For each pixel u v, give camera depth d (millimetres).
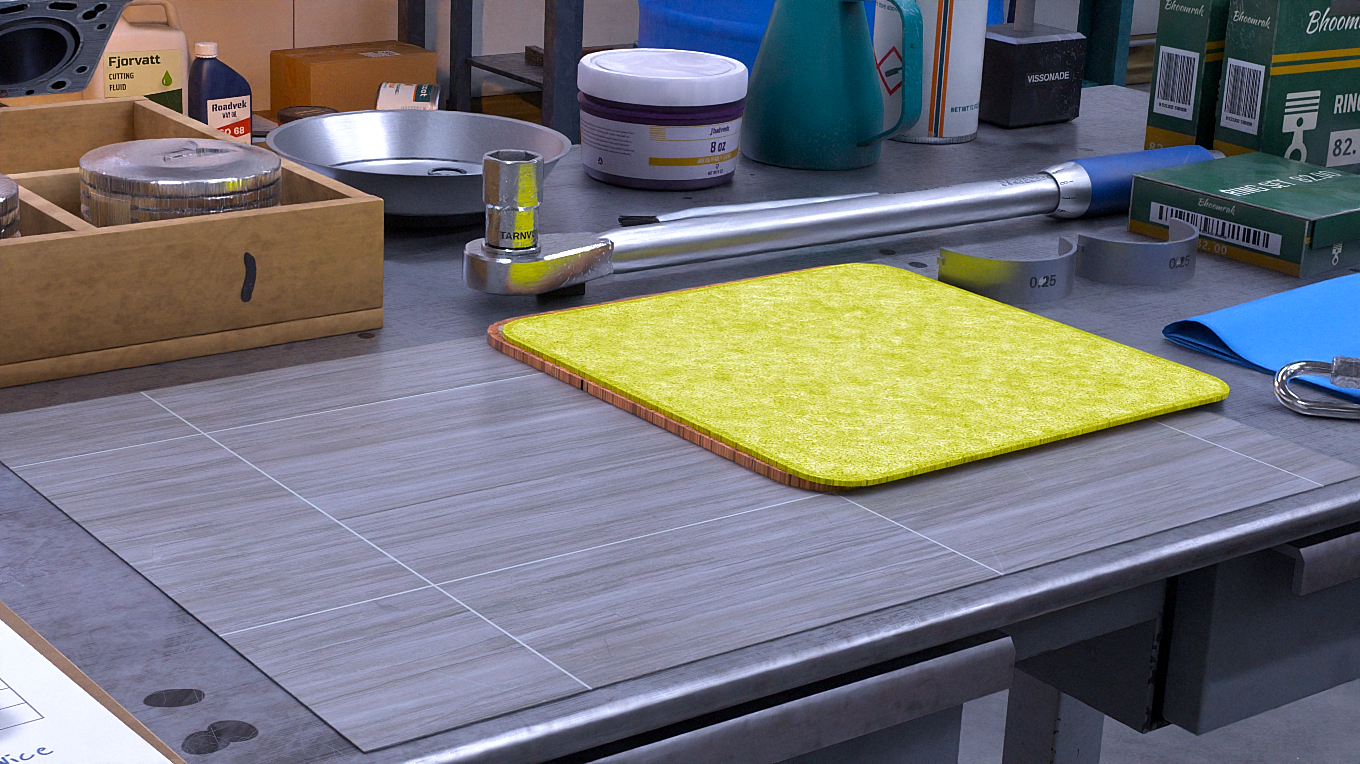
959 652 729
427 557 724
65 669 631
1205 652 856
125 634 662
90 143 1097
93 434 817
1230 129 1271
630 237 1024
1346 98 1282
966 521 774
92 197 923
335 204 927
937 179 1265
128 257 878
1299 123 1266
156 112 1084
